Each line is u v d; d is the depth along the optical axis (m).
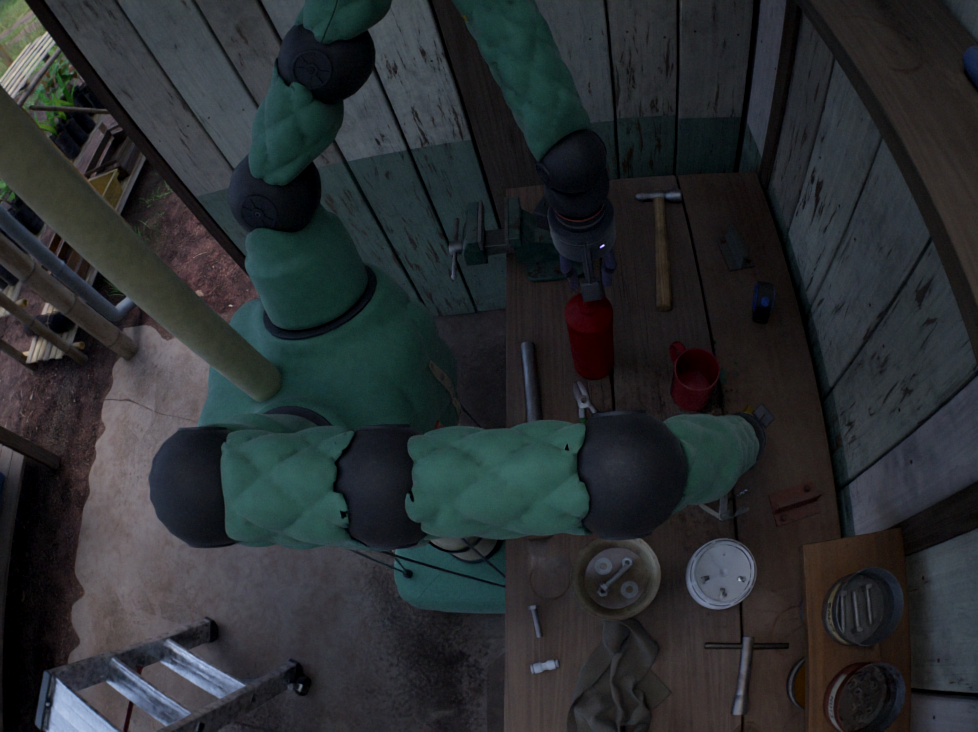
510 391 1.139
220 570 1.995
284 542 0.477
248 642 1.853
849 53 0.366
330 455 0.456
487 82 1.261
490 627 1.745
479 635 1.739
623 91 1.267
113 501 2.227
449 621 1.777
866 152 0.700
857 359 0.840
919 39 0.364
